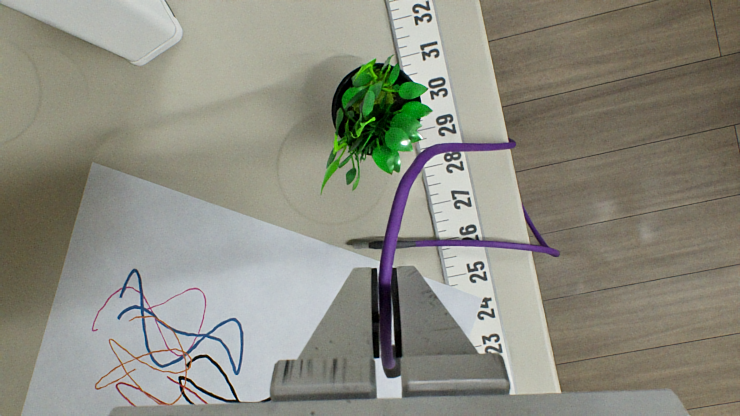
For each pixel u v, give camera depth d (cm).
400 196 18.5
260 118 38.7
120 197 40.1
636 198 121.9
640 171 121.5
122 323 40.7
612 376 124.5
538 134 123.6
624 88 121.0
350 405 12.7
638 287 122.9
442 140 37.1
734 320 120.9
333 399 13.8
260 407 12.8
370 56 37.6
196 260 39.7
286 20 38.2
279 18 38.2
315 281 38.8
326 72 38.0
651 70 120.2
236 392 39.9
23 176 41.0
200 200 39.4
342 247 38.5
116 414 12.8
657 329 122.9
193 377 40.2
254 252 39.2
